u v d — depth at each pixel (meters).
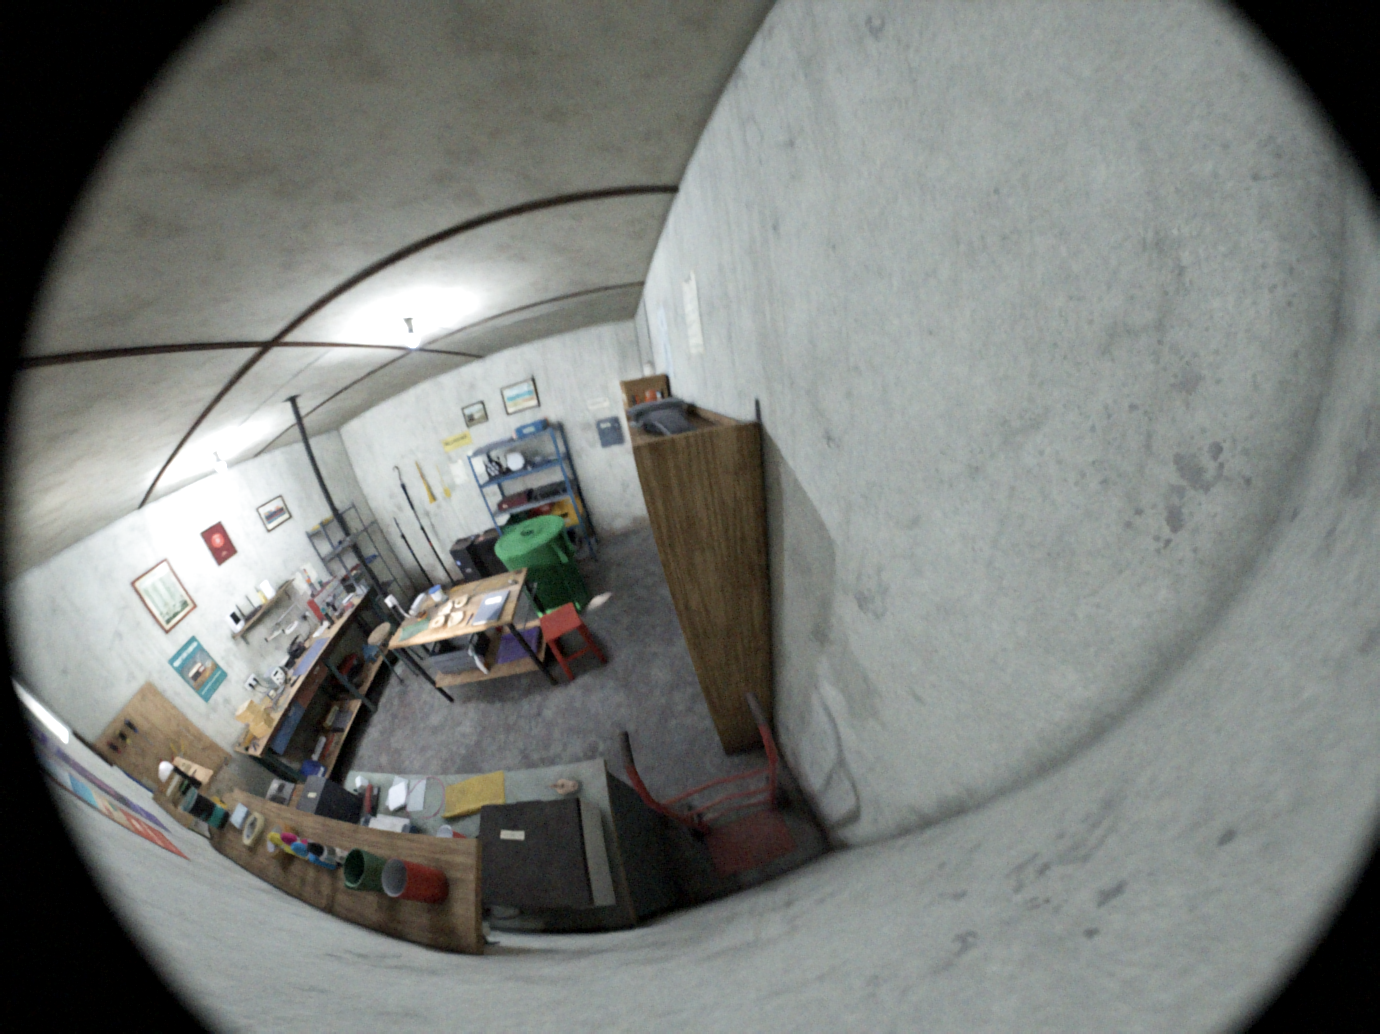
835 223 0.267
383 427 2.162
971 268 0.159
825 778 0.836
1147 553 0.089
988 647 0.248
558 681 1.966
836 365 0.386
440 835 0.429
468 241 0.568
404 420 2.268
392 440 2.277
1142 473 0.088
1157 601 0.080
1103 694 0.115
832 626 0.601
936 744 0.331
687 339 1.082
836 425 0.432
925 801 0.349
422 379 2.090
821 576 0.601
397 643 1.310
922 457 0.298
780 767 1.359
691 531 0.745
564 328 2.451
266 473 0.849
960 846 0.155
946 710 0.313
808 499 0.577
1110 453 0.109
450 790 0.641
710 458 0.679
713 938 0.199
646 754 1.483
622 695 1.868
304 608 1.166
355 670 1.470
